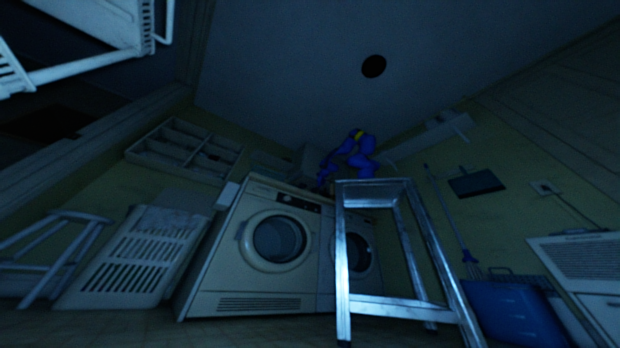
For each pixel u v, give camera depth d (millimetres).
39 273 844
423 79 1541
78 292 679
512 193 1071
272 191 1155
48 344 389
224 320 681
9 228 783
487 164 1249
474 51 1334
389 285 1347
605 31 1100
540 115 1142
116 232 828
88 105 1644
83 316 598
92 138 982
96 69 1665
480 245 1064
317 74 1565
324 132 2183
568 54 1189
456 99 1683
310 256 1056
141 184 1271
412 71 1489
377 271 1311
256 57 1476
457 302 525
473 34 1245
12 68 233
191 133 1699
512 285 721
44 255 879
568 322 706
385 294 1237
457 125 1446
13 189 734
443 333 739
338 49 1384
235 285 765
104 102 1738
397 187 970
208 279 724
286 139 2344
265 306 787
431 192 1458
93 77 1740
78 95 1642
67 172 874
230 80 1670
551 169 995
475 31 1230
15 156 1217
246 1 1174
